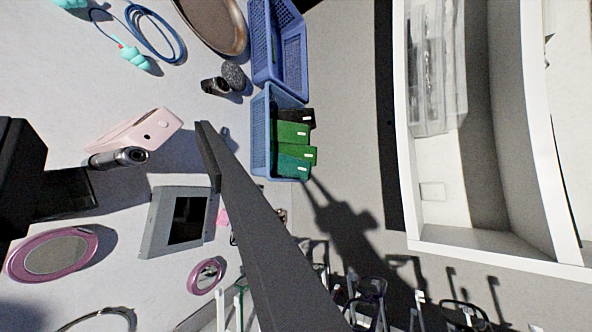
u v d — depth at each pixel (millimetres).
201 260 474
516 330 459
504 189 457
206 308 460
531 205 344
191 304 455
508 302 464
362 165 636
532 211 344
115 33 396
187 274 450
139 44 421
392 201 582
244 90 623
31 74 321
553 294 437
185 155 460
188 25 480
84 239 327
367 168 627
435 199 517
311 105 763
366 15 674
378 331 392
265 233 56
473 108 505
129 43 409
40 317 312
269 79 605
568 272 294
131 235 381
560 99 445
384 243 587
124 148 247
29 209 56
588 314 419
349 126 671
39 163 64
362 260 618
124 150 246
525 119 328
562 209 300
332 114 710
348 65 692
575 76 440
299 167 677
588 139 425
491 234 434
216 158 71
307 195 742
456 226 501
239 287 396
